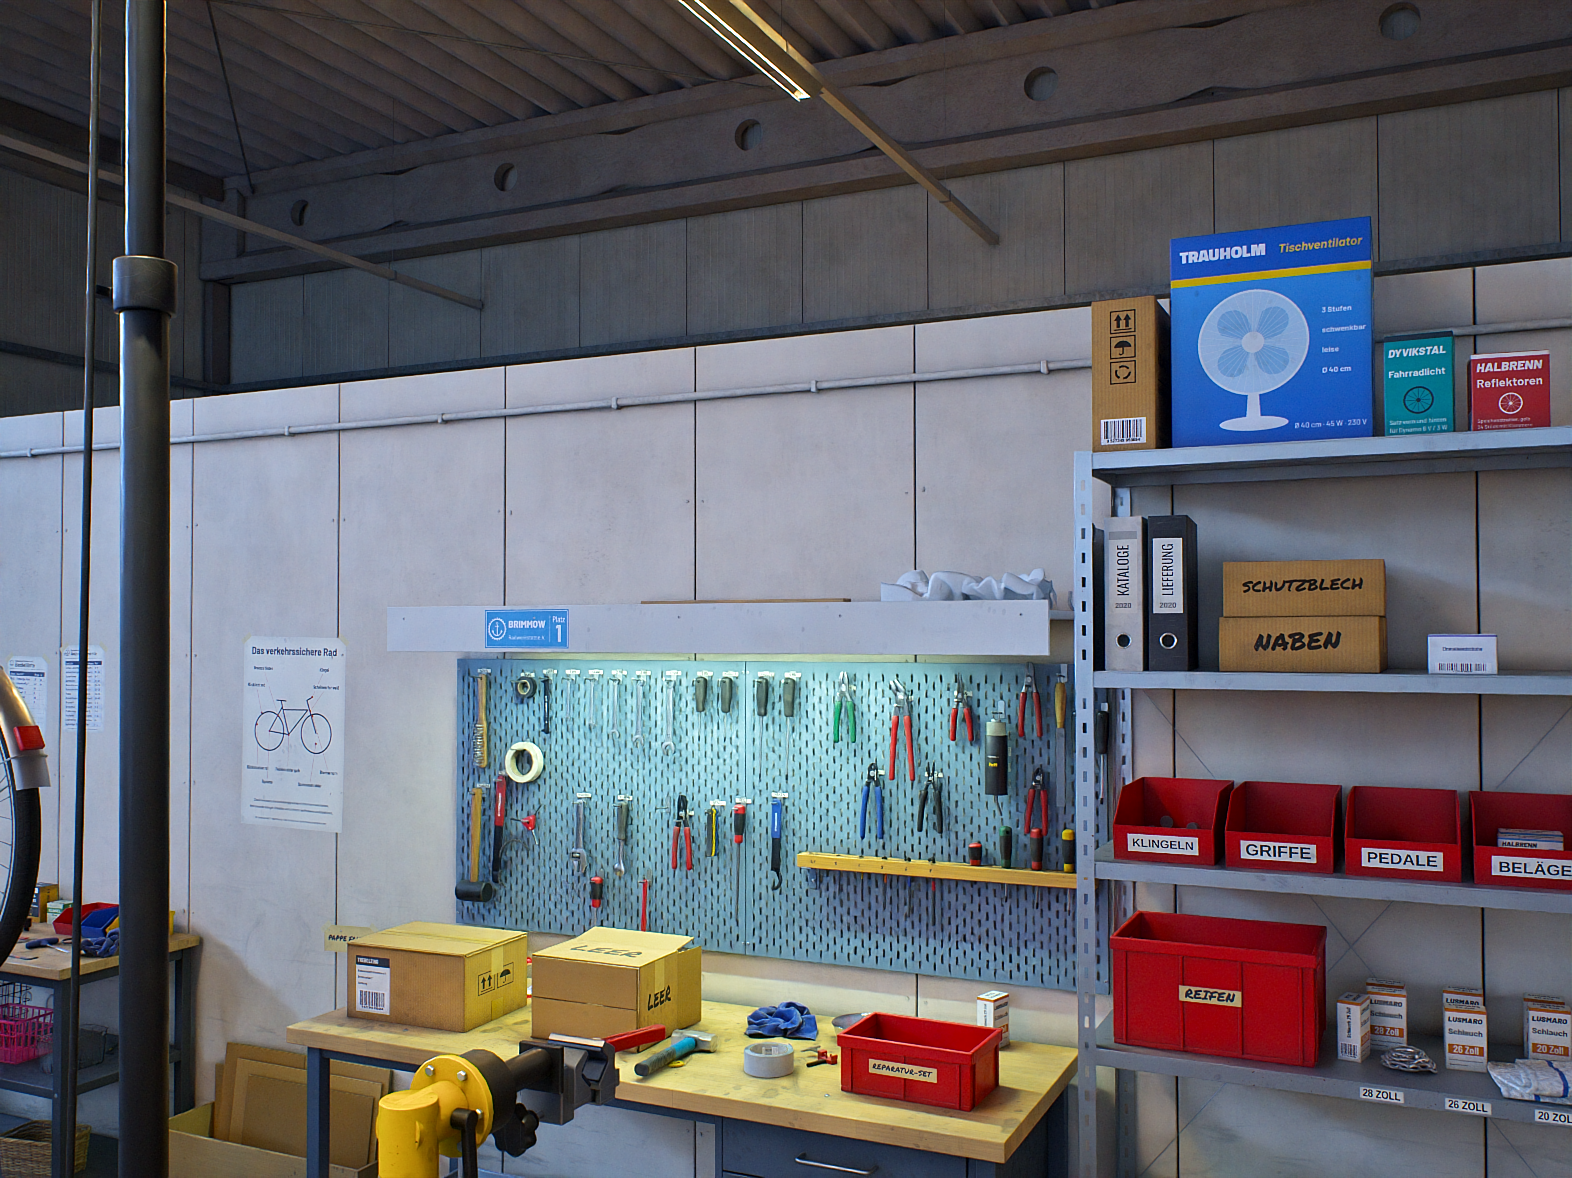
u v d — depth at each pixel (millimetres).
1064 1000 3238
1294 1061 2690
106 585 4658
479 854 3970
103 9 9349
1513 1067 2651
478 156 11509
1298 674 2653
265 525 4354
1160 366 2871
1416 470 2918
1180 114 8943
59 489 4768
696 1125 3649
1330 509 3012
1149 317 2816
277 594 4326
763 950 3558
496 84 10736
